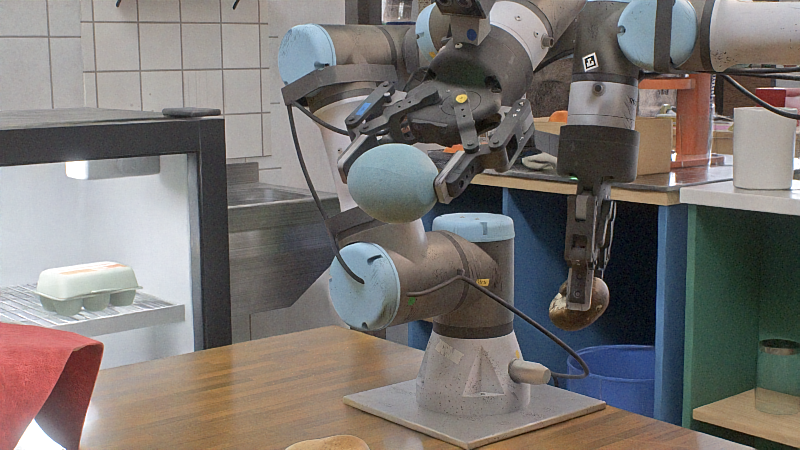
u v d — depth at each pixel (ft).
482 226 4.011
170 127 6.145
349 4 8.985
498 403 4.050
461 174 2.719
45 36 7.495
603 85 3.464
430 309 3.876
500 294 4.071
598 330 9.423
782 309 7.760
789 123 7.051
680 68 3.103
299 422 4.086
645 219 9.664
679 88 8.544
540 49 3.092
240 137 8.514
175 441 3.897
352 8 8.962
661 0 2.982
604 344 9.493
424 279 3.801
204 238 6.354
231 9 8.346
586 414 4.144
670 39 2.983
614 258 9.455
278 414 4.179
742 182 7.171
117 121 6.172
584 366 3.941
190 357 4.977
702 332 7.474
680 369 7.754
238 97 8.465
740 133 7.145
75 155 5.816
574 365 8.885
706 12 2.996
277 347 5.133
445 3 2.905
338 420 4.104
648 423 4.038
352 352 5.035
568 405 4.158
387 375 4.670
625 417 4.106
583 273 3.434
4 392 2.853
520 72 2.984
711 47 2.995
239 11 8.391
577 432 3.950
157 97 8.041
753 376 7.923
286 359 4.930
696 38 3.014
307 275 7.913
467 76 2.959
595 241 3.449
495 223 4.033
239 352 5.053
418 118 2.914
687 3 3.011
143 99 7.973
